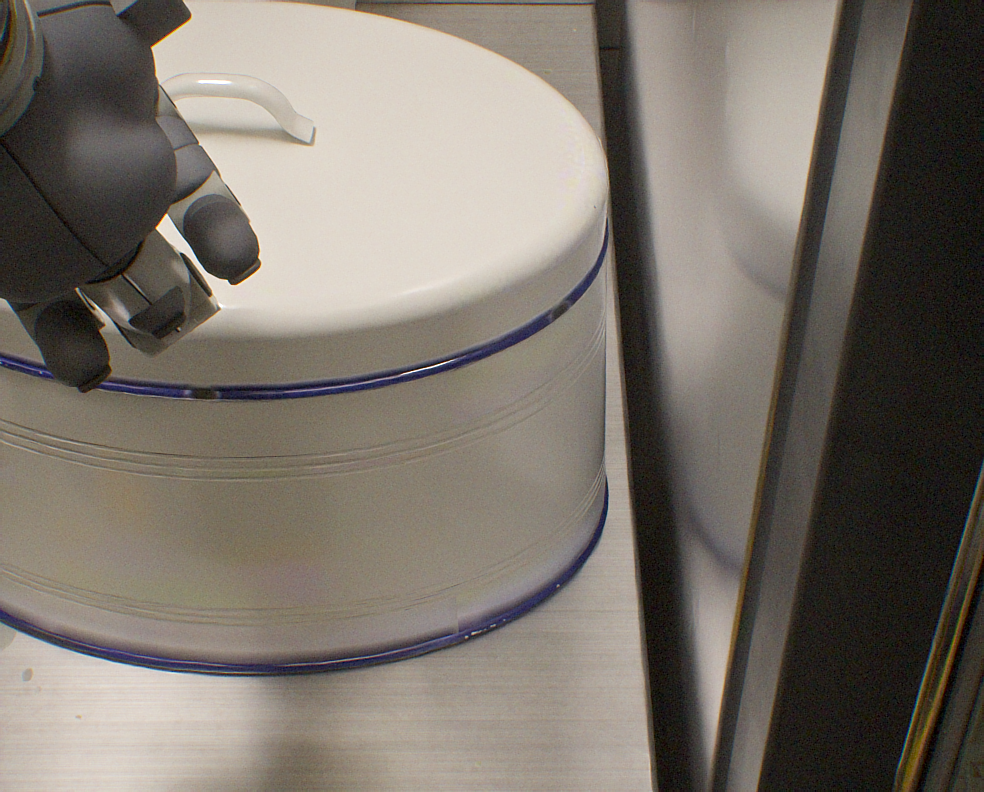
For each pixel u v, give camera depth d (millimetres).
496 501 919
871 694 721
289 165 860
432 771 925
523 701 951
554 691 955
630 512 1029
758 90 731
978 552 582
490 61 917
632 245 1222
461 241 837
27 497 903
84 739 934
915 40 521
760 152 726
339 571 915
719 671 833
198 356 820
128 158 618
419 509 900
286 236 833
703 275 885
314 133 875
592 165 875
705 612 878
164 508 884
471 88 902
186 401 838
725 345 815
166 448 858
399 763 927
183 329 708
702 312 888
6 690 951
